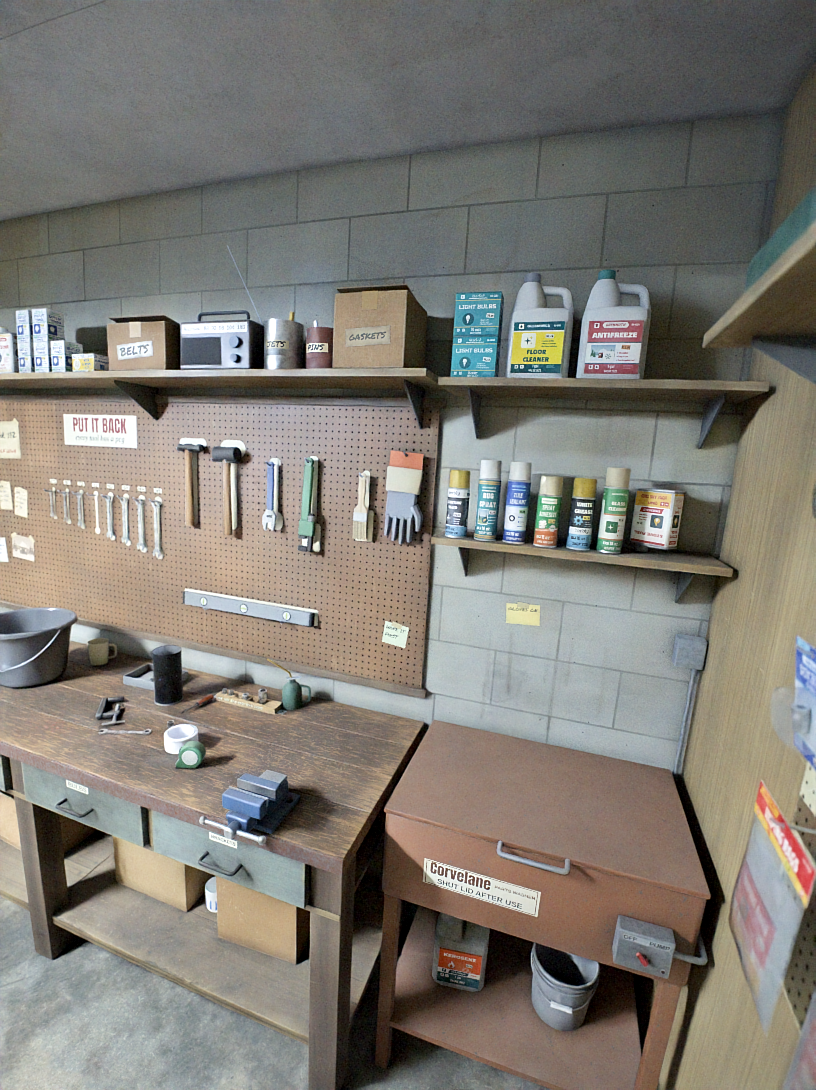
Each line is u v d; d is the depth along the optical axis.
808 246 0.435
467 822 1.266
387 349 1.404
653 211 1.363
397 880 1.331
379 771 1.515
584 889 1.165
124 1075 1.403
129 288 1.958
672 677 1.536
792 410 1.050
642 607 1.534
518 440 1.576
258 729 1.706
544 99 1.267
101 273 1.991
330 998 1.311
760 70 1.109
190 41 1.131
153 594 2.136
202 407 1.912
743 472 1.319
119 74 1.243
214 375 1.588
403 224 1.585
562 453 1.540
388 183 1.580
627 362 1.263
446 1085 1.436
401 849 1.311
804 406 0.995
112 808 1.437
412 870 1.310
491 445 1.605
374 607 1.808
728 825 1.132
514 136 1.426
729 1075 0.932
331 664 1.903
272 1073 1.440
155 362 1.667
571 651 1.623
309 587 1.882
